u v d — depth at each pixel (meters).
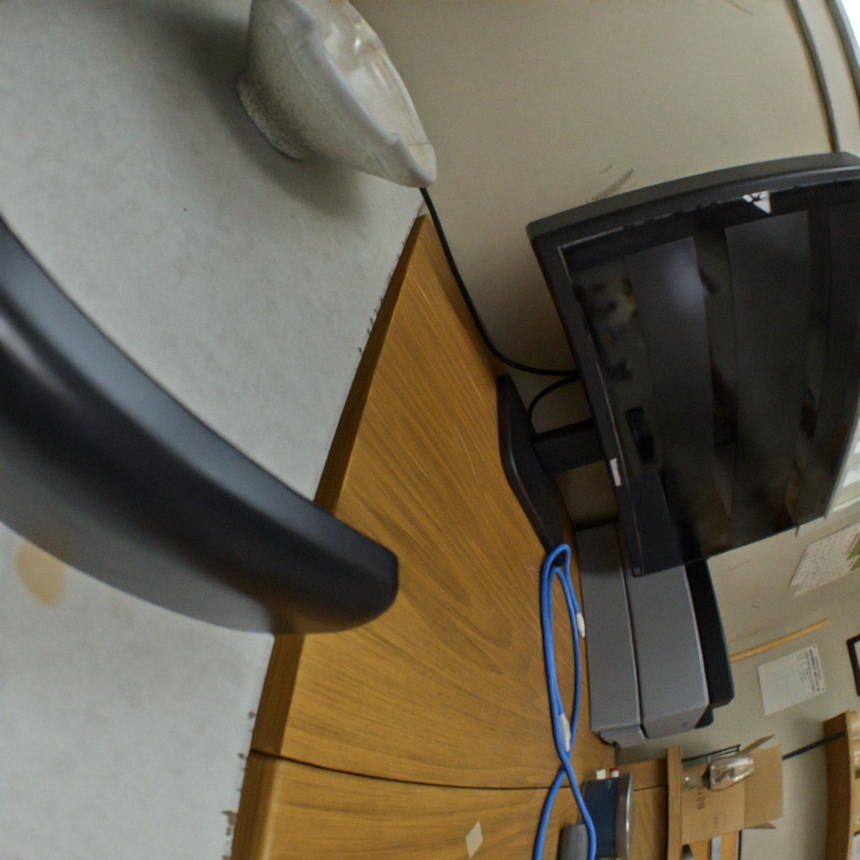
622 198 0.288
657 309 0.323
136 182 0.092
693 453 0.429
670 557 0.577
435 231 0.440
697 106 0.314
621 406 0.396
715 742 1.087
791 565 0.924
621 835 0.311
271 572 0.052
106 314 0.081
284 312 0.149
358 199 0.241
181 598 0.058
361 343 0.197
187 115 0.113
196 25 0.117
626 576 0.661
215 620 0.071
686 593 0.586
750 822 0.503
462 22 0.294
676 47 0.272
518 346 0.560
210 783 0.067
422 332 0.309
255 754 0.102
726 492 0.470
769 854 0.603
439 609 0.216
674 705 0.476
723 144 0.337
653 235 0.281
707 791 0.632
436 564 0.228
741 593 1.030
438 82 0.344
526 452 0.466
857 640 0.967
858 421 0.530
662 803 0.619
